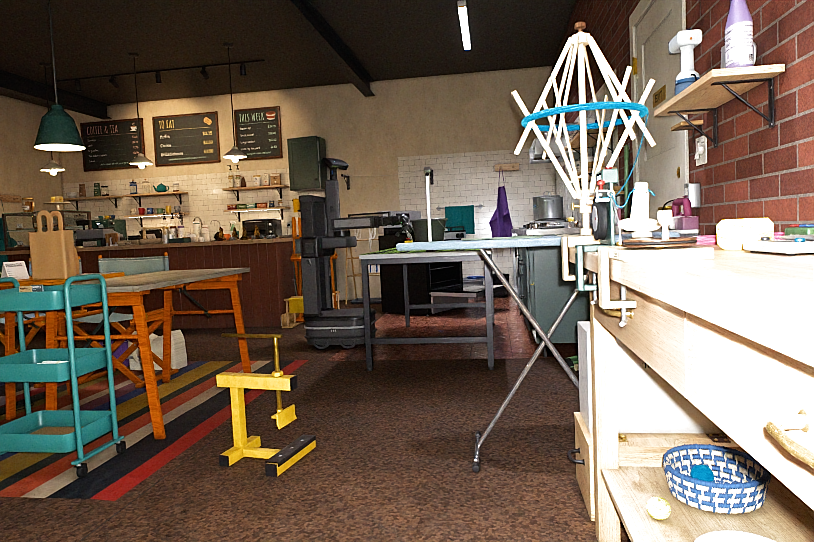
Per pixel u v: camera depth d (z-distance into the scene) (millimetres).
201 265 6092
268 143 8145
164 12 5174
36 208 8172
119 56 6320
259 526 1853
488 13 5577
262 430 2782
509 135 7656
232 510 1971
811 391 503
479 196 7768
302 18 4953
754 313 475
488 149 7709
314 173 7702
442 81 7740
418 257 3791
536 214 5651
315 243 4630
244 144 8199
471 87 7688
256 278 6010
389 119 7880
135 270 4096
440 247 2220
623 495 1466
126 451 2579
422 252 3775
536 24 5943
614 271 1020
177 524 1889
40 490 2200
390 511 1913
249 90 8050
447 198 7833
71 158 8632
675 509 1382
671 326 899
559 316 2309
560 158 5565
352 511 1925
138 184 8497
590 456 1774
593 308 1608
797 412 527
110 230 6476
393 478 2170
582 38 1561
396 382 3558
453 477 2154
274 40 6057
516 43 6533
